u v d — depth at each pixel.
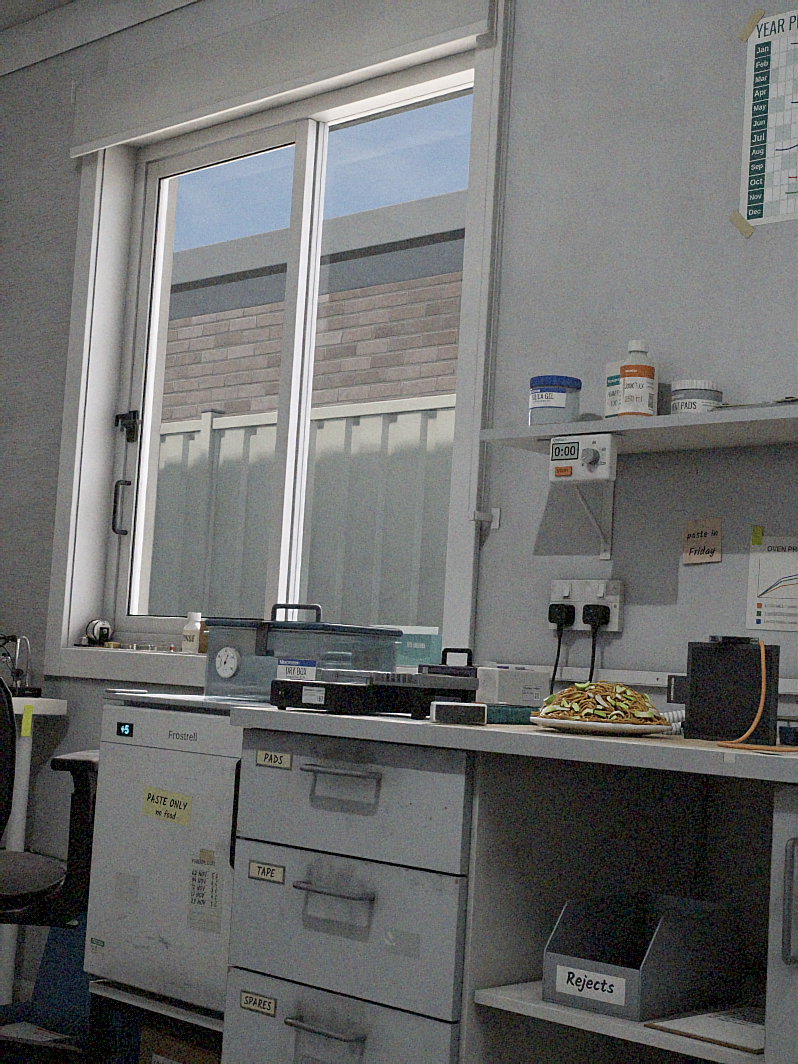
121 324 3.982
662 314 2.756
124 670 3.666
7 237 4.229
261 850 2.403
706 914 2.109
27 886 2.915
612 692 2.108
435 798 2.176
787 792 1.813
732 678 2.130
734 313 2.657
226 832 2.610
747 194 2.662
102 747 2.861
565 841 2.280
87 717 3.775
